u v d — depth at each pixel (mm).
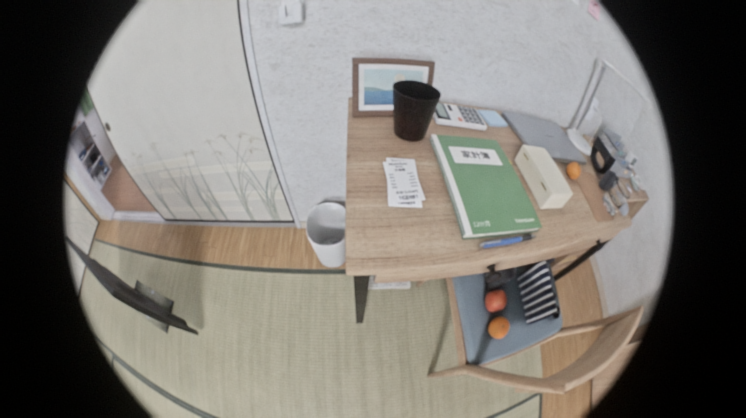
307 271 1041
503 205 386
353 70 475
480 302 563
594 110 582
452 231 368
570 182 470
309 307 937
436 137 495
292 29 450
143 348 586
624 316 221
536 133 565
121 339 535
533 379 228
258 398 637
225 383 645
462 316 552
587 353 246
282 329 862
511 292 576
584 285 956
